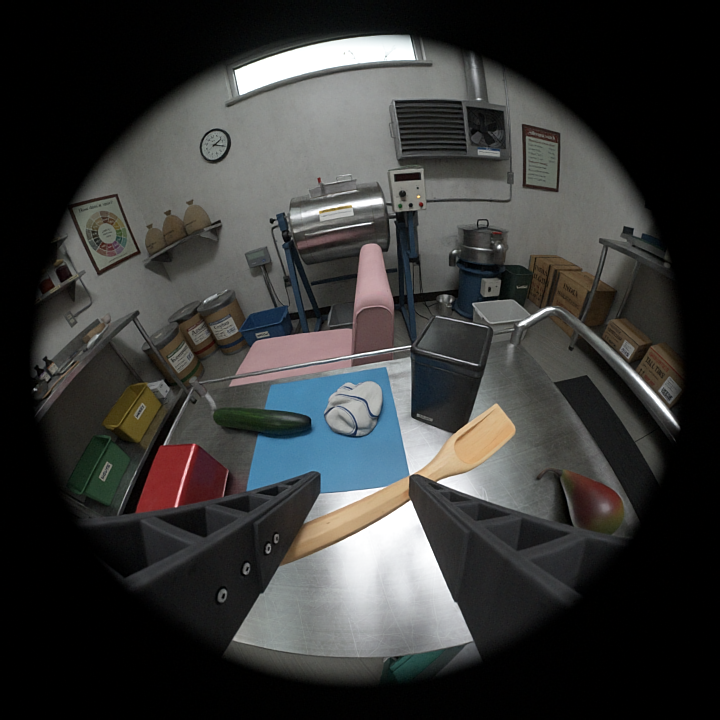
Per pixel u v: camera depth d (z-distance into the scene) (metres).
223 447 0.336
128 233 1.339
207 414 0.401
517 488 0.216
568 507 0.175
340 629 0.136
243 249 1.870
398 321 2.055
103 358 1.174
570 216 1.446
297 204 1.197
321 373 0.441
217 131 1.126
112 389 1.234
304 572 0.187
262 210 1.655
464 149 1.211
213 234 1.684
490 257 1.492
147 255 1.621
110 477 0.817
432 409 0.292
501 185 1.470
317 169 1.465
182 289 2.067
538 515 0.183
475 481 0.239
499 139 1.150
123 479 0.897
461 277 1.804
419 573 0.173
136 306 1.533
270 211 1.668
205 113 1.004
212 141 1.175
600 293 1.176
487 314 1.749
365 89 1.026
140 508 0.171
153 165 1.186
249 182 1.480
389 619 0.140
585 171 1.042
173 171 1.278
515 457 0.247
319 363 0.416
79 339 0.951
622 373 0.212
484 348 0.230
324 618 0.146
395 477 0.265
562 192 1.389
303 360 1.047
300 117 1.164
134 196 1.312
